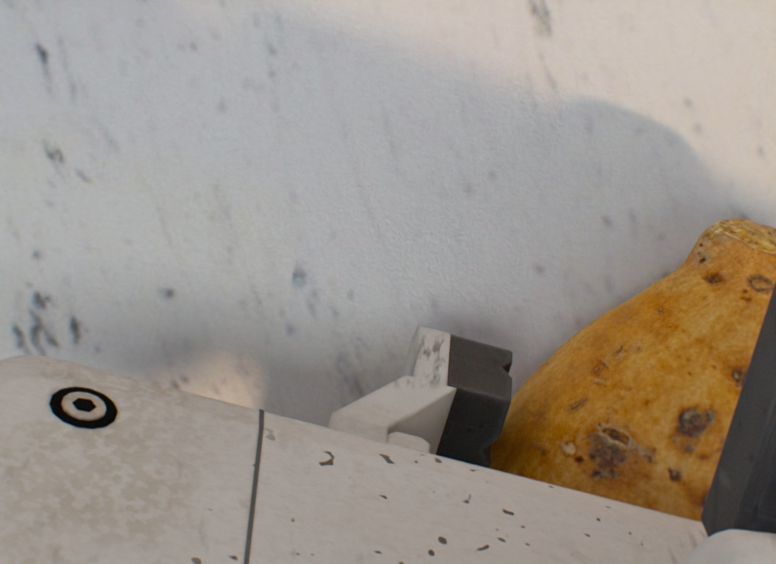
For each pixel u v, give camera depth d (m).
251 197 0.368
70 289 0.368
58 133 0.368
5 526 0.253
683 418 0.324
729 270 0.336
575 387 0.332
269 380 0.368
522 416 0.337
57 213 0.368
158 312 0.368
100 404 0.277
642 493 0.322
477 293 0.368
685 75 0.368
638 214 0.368
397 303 0.368
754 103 0.368
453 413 0.323
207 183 0.368
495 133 0.368
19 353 0.368
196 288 0.368
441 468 0.285
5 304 0.368
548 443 0.330
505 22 0.368
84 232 0.368
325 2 0.368
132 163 0.368
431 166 0.368
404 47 0.368
